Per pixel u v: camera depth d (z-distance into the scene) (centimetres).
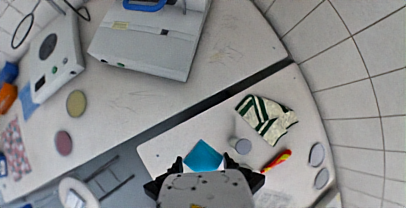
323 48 33.0
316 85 42.2
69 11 34.0
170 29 32.2
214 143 40.0
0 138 27.9
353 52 24.1
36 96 29.6
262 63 44.5
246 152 32.5
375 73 19.8
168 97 40.2
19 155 29.9
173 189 13.5
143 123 38.7
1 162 23.7
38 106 34.2
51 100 35.6
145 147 38.0
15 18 19.9
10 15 17.1
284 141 42.2
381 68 17.7
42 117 34.3
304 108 44.4
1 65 25.7
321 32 30.8
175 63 31.3
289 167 41.4
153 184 16.9
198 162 21.6
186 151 39.0
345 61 27.6
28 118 33.1
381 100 19.9
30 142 32.1
